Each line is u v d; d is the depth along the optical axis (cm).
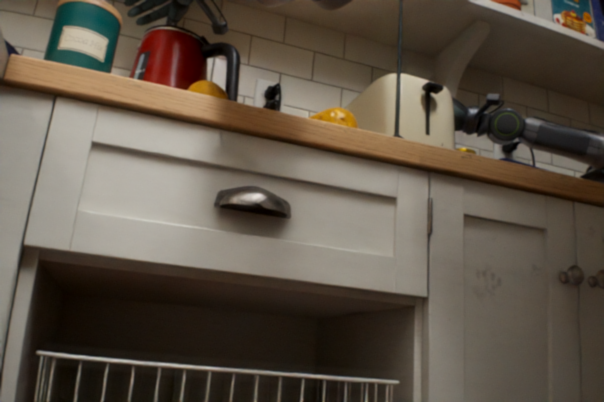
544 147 115.5
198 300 93.5
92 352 97.6
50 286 77.6
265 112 73.6
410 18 128.2
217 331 105.7
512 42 133.9
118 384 97.6
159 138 69.1
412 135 94.2
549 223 86.1
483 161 83.5
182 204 68.6
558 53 136.4
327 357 104.9
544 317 82.2
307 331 111.5
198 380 102.3
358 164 77.6
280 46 128.8
